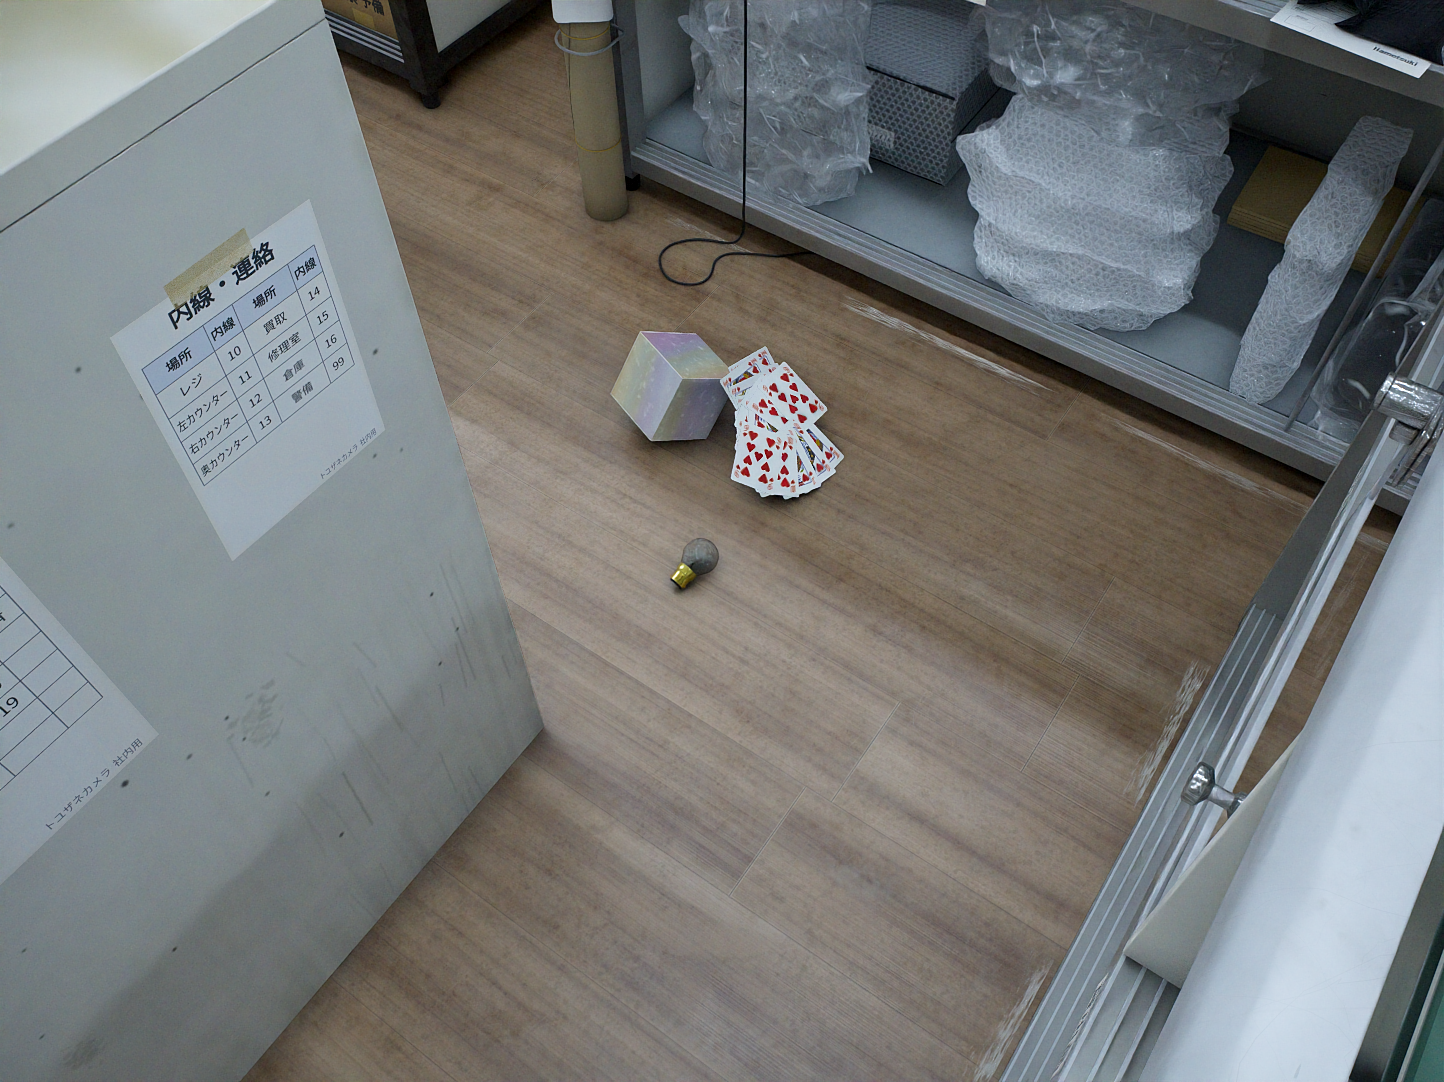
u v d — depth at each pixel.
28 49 0.633
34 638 0.723
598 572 1.544
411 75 2.058
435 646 1.122
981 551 1.552
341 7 2.110
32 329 0.627
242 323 0.743
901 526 1.577
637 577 1.539
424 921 1.291
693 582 1.533
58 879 0.840
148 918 0.948
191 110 0.644
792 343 1.769
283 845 1.063
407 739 1.160
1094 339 1.652
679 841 1.337
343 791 1.106
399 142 2.056
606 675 1.458
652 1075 1.199
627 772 1.385
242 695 0.916
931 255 1.748
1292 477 1.612
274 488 0.837
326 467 0.873
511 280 1.856
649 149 1.904
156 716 0.846
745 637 1.485
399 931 1.285
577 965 1.261
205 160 0.666
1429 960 0.353
